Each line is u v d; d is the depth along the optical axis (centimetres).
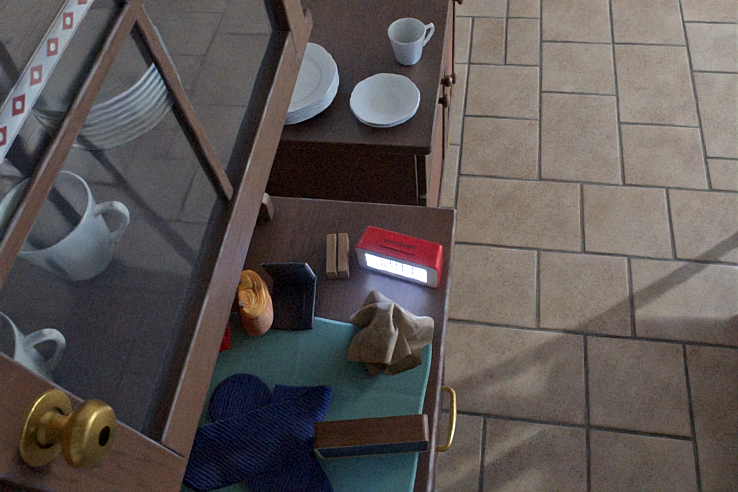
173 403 41.6
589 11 255.5
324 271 100.2
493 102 234.5
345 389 89.6
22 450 26.9
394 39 133.0
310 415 86.4
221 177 47.8
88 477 32.2
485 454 168.5
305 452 83.6
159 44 37.1
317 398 87.5
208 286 46.1
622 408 171.4
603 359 179.1
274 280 98.1
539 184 213.0
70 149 29.8
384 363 87.7
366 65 135.2
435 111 126.6
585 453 166.2
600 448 166.4
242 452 85.3
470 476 165.9
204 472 84.7
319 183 140.2
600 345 181.3
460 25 258.5
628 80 233.9
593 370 177.7
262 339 94.9
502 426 172.0
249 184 52.4
